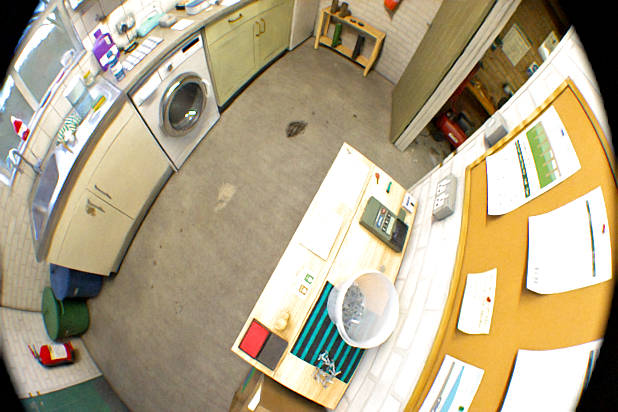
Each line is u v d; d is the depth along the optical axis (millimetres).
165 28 778
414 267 634
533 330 120
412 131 1589
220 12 871
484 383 170
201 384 1097
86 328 922
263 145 1649
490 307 246
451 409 202
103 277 1132
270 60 1803
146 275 1233
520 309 168
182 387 1058
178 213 1399
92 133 548
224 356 1190
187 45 863
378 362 532
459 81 949
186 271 1302
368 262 718
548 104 135
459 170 575
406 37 1586
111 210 904
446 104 1884
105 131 643
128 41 726
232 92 1589
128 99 706
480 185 417
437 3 1020
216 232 1410
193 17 823
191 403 1032
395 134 1762
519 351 127
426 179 840
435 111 1287
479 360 210
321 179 1638
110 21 475
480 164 440
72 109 548
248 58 1492
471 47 692
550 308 98
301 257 690
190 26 786
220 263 1358
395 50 1808
